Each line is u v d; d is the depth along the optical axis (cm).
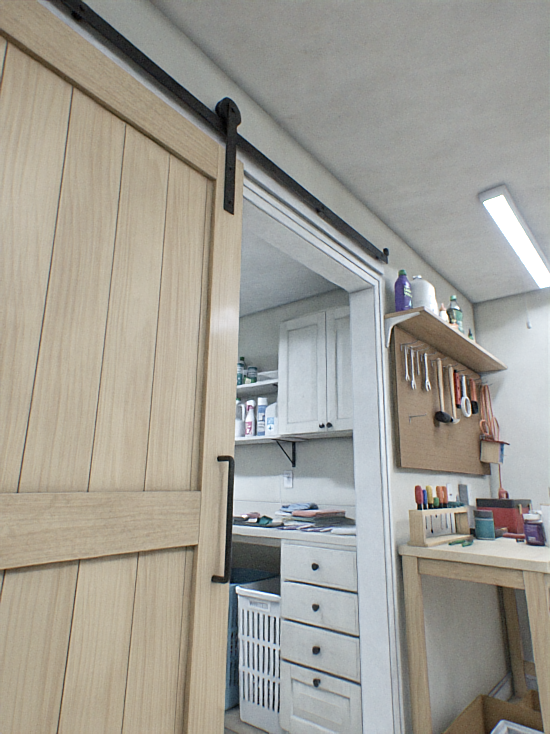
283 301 344.5
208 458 117.3
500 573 174.0
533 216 234.2
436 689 208.6
